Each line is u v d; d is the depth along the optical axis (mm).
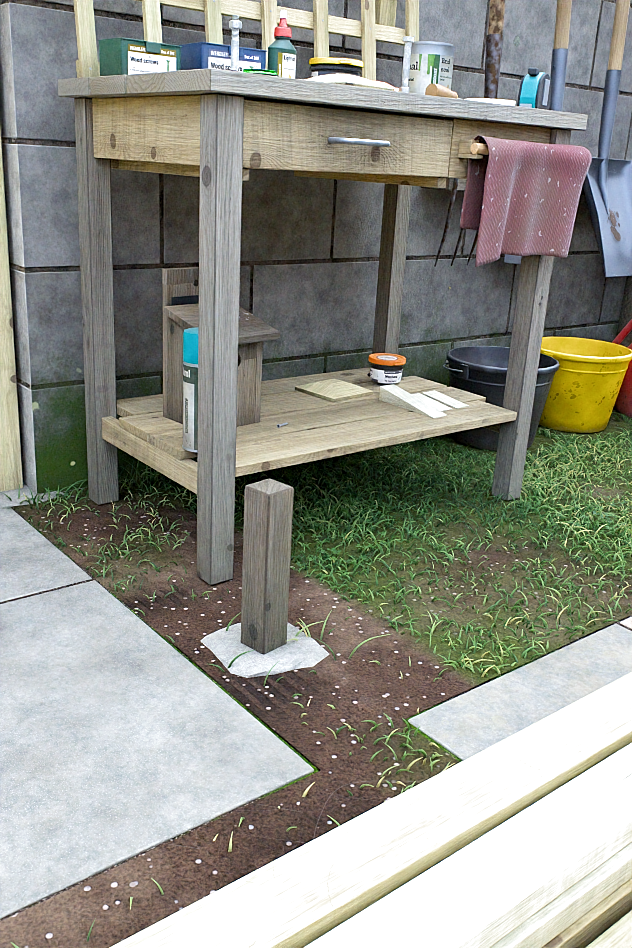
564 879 522
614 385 2416
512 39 2248
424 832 531
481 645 1334
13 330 1751
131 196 1742
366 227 2135
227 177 1267
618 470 2140
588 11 2390
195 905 470
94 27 1510
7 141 1616
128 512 1760
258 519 1210
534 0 2256
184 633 1329
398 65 2050
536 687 1237
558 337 2604
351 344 2217
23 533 1634
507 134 1609
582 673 1279
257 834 942
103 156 1533
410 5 1924
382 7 1945
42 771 1016
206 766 1040
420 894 493
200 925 458
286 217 1983
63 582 1459
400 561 1610
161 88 1293
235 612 1399
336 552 1581
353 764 1061
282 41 1642
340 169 1395
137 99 1411
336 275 2122
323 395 1869
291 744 1088
